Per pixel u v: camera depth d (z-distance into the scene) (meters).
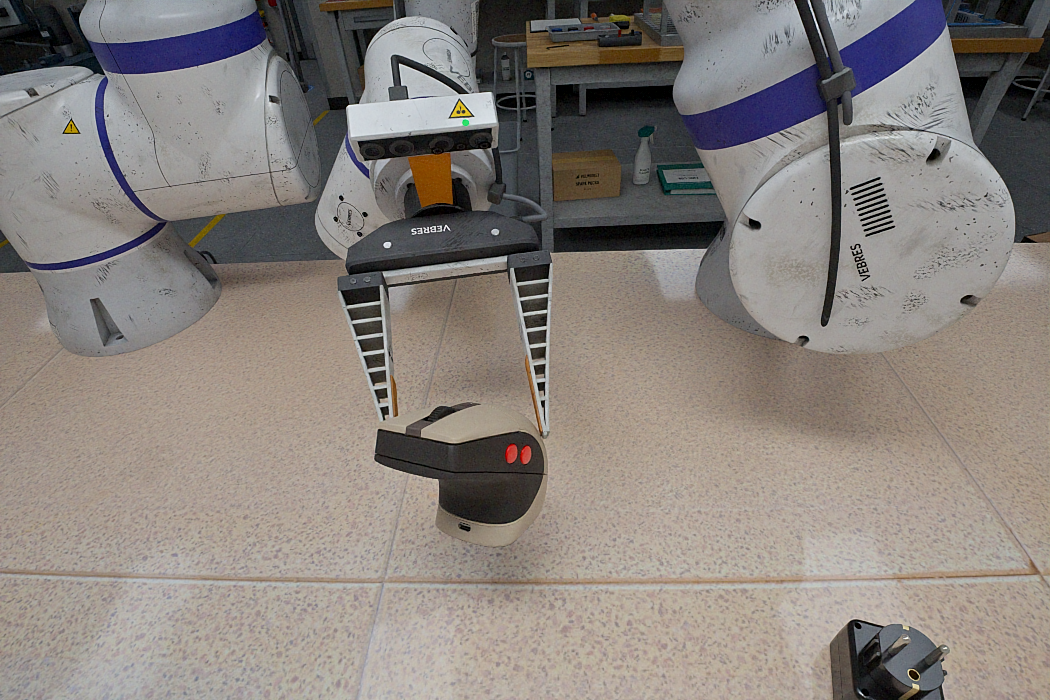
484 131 0.314
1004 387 0.498
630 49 1.743
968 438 0.454
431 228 0.362
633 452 0.462
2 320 0.678
